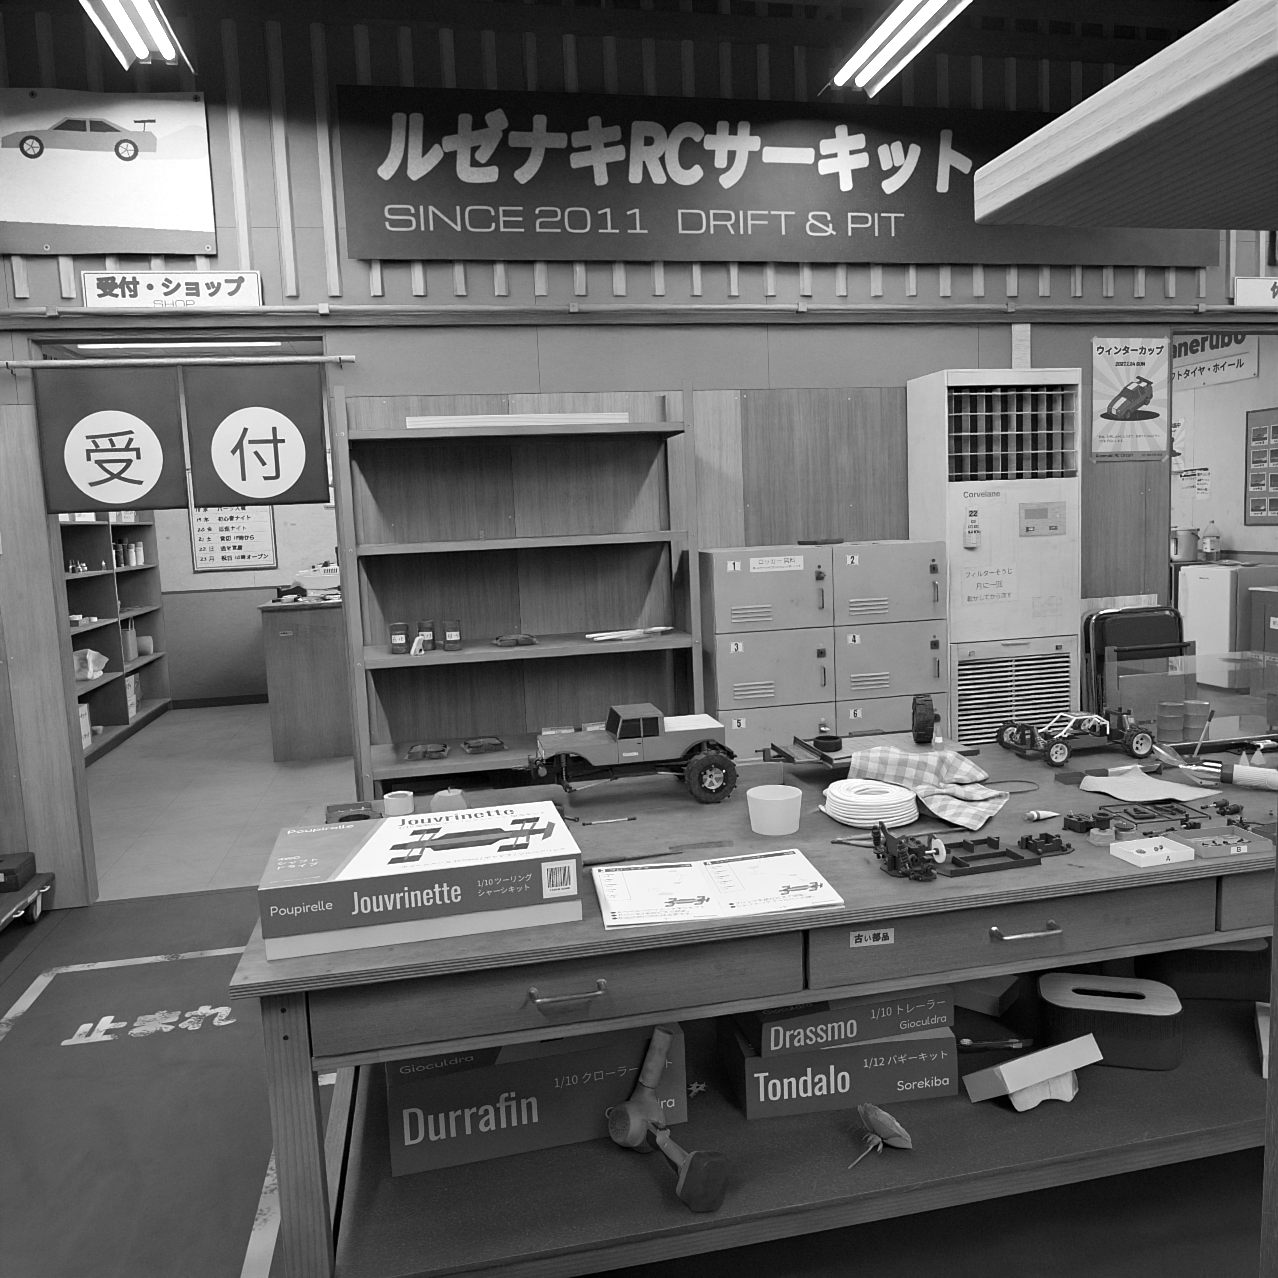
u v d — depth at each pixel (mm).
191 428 3626
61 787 3703
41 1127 2346
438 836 1631
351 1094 2009
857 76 3675
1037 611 4041
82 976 3160
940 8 3154
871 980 1590
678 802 2151
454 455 3860
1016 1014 2183
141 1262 1893
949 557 3943
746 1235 1605
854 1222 1641
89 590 6753
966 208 4114
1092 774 2201
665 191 3870
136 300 3570
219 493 3667
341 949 1461
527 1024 1487
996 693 4055
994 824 1911
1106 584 4464
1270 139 279
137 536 7808
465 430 3426
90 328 3549
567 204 3804
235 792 5355
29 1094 2490
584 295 3893
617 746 2119
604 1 3787
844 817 1932
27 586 3613
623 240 3858
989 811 1989
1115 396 4376
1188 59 253
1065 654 4090
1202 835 1777
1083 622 4277
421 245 3716
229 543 7955
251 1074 2547
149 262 3585
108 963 3250
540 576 3971
